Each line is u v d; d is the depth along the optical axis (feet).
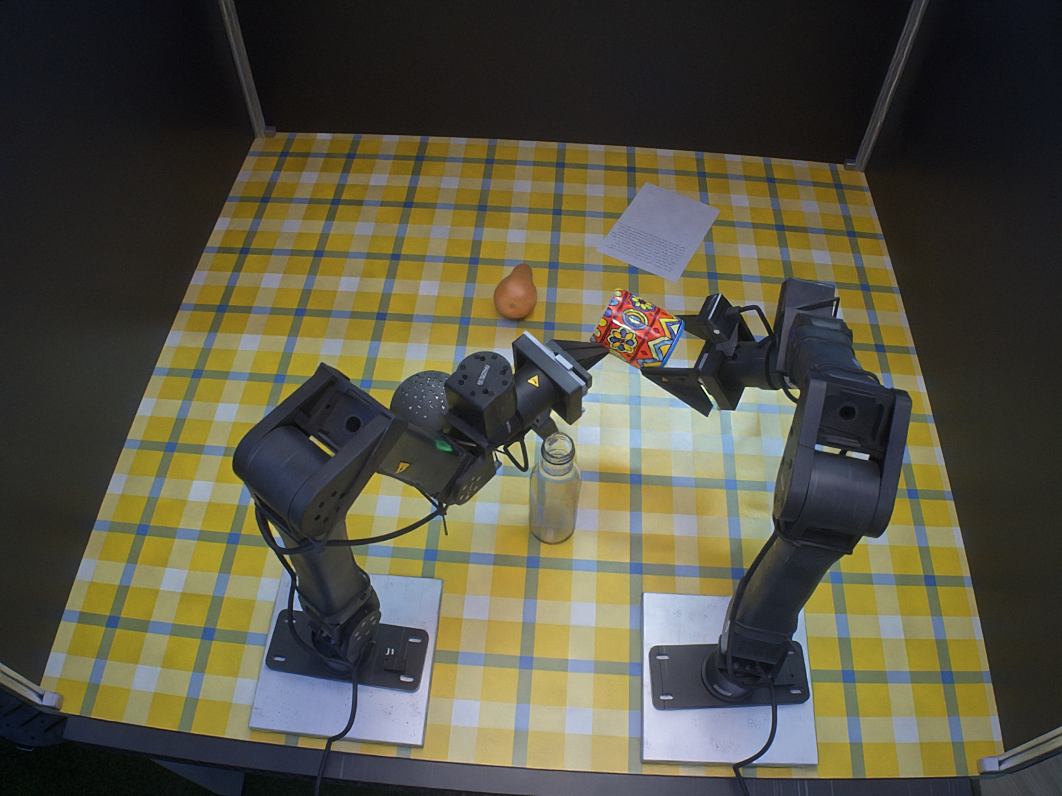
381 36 4.469
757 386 3.126
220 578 3.309
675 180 4.841
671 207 4.693
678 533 3.484
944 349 3.780
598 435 3.767
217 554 3.372
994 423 3.271
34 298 2.893
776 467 3.685
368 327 4.117
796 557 2.253
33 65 2.708
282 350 4.021
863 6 4.102
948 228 3.775
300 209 4.630
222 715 2.979
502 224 4.577
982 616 3.234
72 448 3.229
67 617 3.174
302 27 4.432
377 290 4.266
